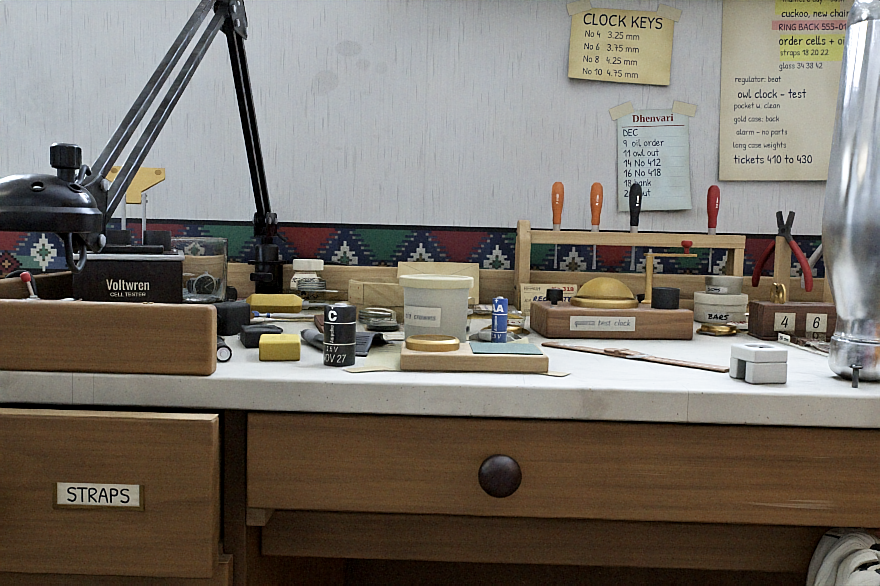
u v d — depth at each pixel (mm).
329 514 698
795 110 1234
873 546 650
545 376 654
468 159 1251
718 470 626
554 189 1154
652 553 695
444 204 1257
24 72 1253
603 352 772
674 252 1256
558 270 1262
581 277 1232
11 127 1260
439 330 770
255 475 633
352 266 1239
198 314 615
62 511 595
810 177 1235
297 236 1265
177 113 1253
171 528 595
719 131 1240
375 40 1239
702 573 1277
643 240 1148
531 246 1259
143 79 1250
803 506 626
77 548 597
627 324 882
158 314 616
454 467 629
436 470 630
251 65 1245
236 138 1255
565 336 877
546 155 1248
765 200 1247
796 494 626
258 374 632
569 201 1253
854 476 624
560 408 616
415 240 1262
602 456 626
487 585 1286
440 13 1234
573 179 1250
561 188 1153
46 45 1249
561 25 1232
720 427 623
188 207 1265
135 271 838
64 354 620
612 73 1232
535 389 615
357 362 698
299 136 1253
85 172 612
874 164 630
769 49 1227
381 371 658
